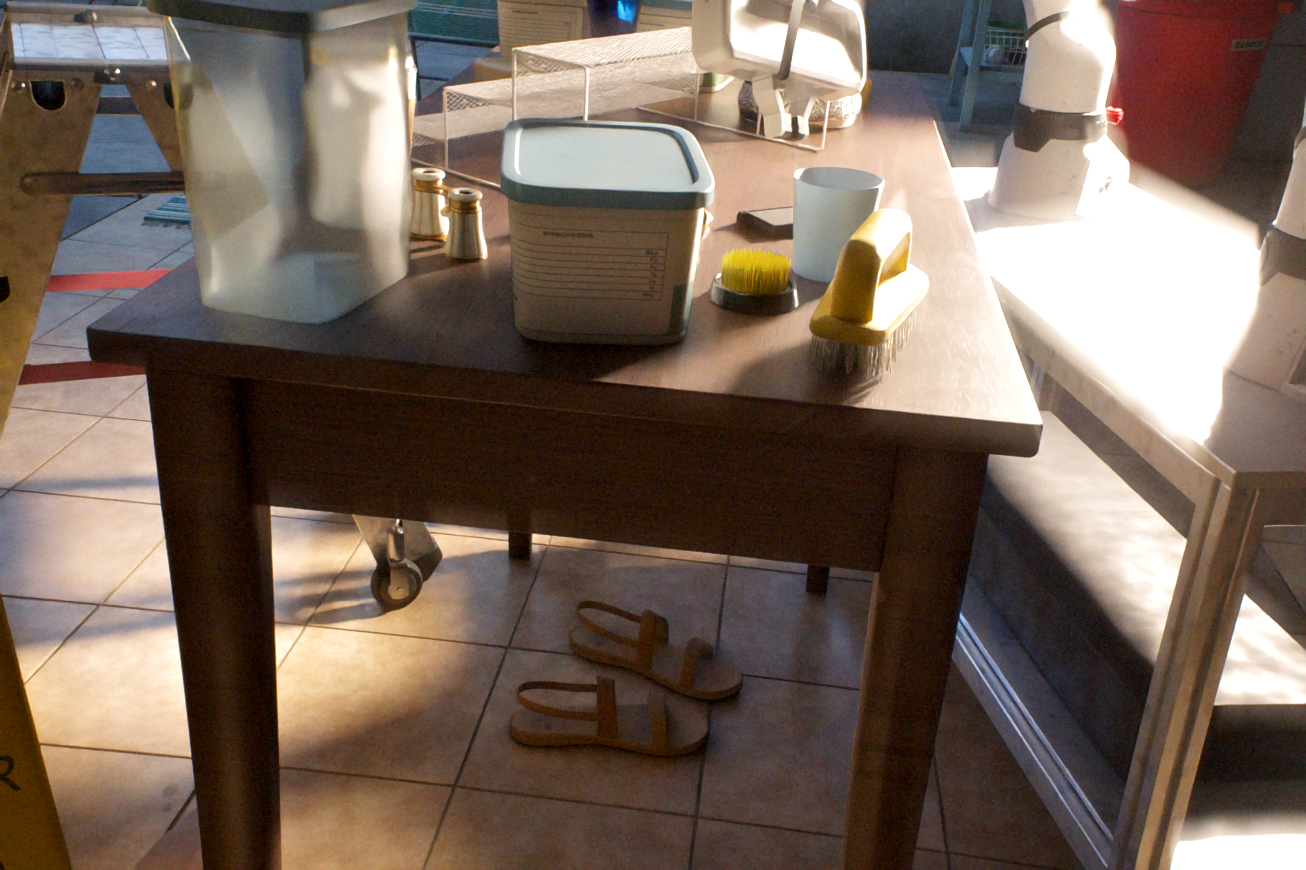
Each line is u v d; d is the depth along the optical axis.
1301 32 4.808
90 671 1.808
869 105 1.608
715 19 1.040
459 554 2.127
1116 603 1.627
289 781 1.628
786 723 1.780
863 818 0.935
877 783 0.921
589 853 1.542
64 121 1.577
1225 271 1.669
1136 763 1.313
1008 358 0.866
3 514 2.171
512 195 0.795
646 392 0.791
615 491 0.867
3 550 2.073
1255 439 1.211
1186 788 1.293
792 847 1.571
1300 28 4.803
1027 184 1.855
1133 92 4.532
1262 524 1.173
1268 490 1.159
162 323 0.835
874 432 0.784
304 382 0.816
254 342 0.816
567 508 0.876
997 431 0.775
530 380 0.797
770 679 1.871
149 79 1.591
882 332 0.793
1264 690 1.485
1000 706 1.615
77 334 2.864
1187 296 1.573
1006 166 1.886
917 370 0.838
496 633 1.930
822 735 1.762
